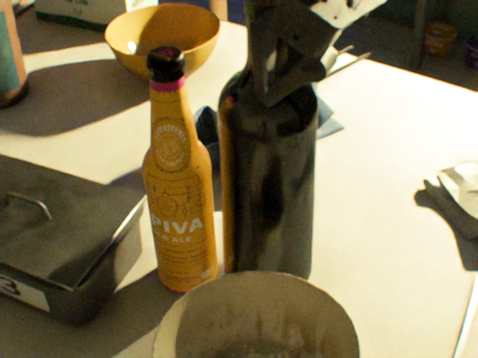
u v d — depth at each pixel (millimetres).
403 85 857
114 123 807
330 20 356
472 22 2419
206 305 529
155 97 485
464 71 2298
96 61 926
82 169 741
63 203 600
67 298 540
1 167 643
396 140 767
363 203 686
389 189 701
